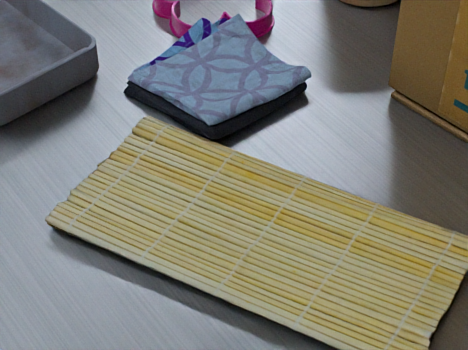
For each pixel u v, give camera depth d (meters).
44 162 0.657
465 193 0.639
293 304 0.562
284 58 0.739
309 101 0.704
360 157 0.662
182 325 0.562
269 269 0.581
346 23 0.771
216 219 0.612
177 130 0.666
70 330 0.559
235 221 0.610
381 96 0.708
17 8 0.772
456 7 0.616
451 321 0.565
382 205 0.621
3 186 0.641
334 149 0.668
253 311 0.560
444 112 0.671
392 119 0.690
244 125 0.676
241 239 0.599
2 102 0.666
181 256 0.587
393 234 0.599
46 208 0.627
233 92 0.693
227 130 0.668
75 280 0.585
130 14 0.779
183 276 0.576
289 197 0.623
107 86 0.715
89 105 0.699
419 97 0.683
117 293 0.578
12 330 0.559
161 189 0.630
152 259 0.585
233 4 0.789
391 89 0.714
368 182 0.645
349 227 0.605
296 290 0.570
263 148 0.668
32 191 0.638
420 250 0.589
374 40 0.756
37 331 0.559
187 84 0.703
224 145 0.670
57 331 0.559
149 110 0.696
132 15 0.778
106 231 0.598
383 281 0.575
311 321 0.553
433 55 0.653
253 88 0.694
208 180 0.635
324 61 0.737
